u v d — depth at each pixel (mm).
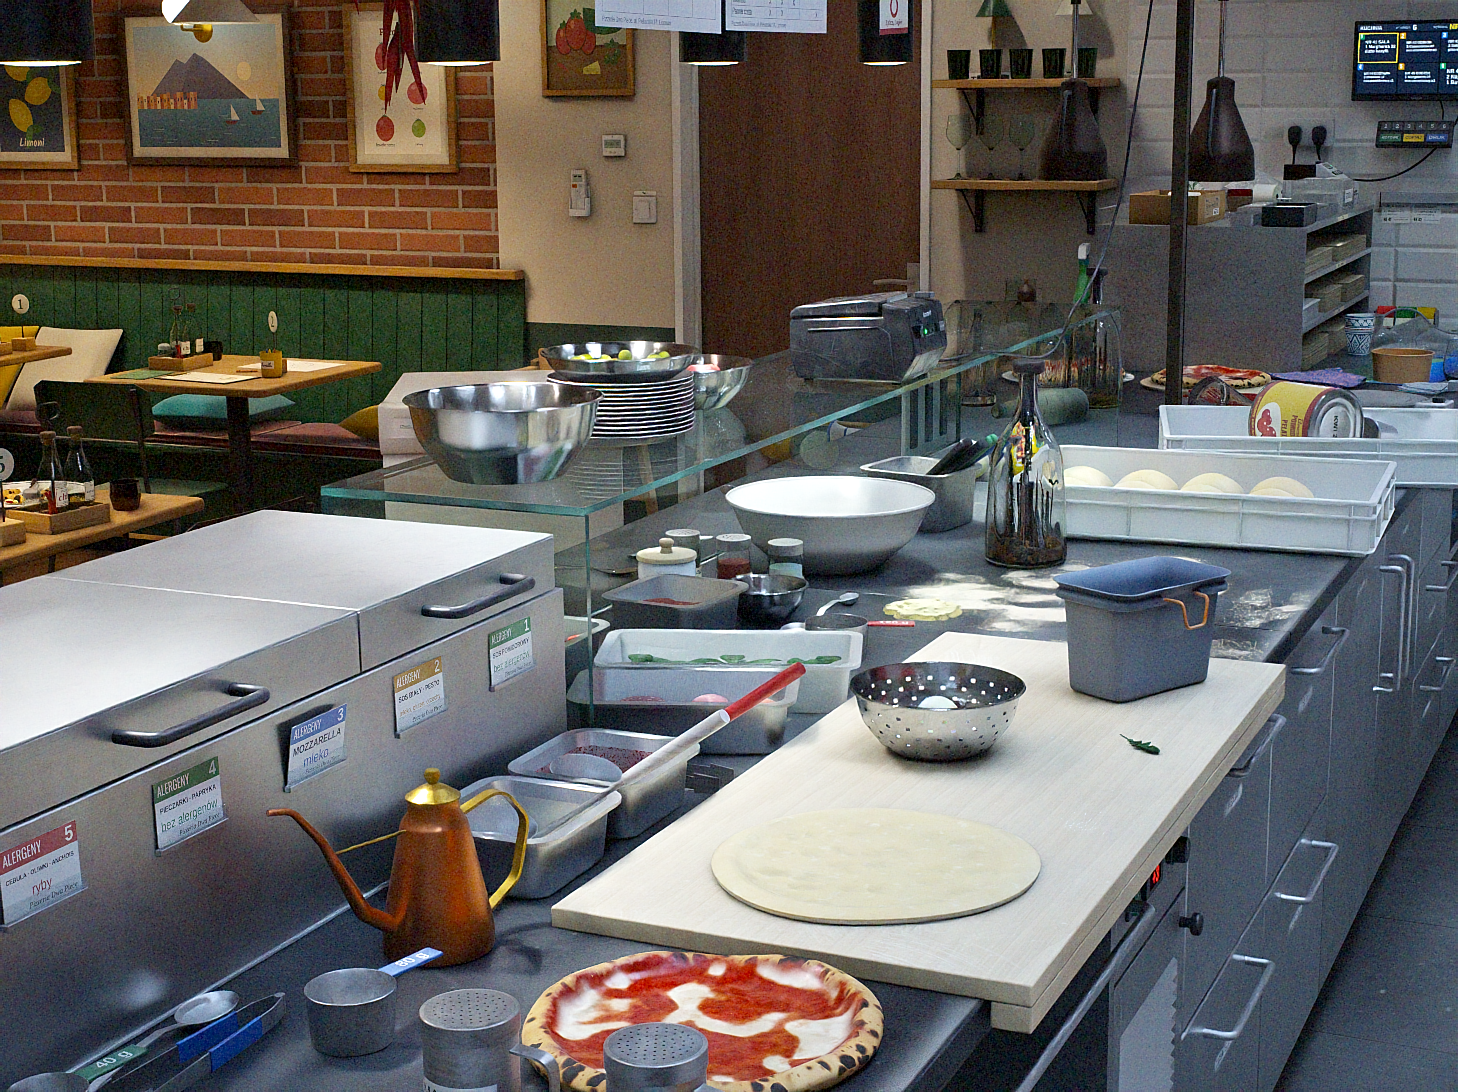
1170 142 6625
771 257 7354
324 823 2027
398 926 1934
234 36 7929
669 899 2030
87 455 7978
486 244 7674
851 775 2383
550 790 2219
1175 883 2635
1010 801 2292
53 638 1965
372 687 2082
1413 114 6323
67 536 4627
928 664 2549
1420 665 4692
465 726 2244
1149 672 2656
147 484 6567
